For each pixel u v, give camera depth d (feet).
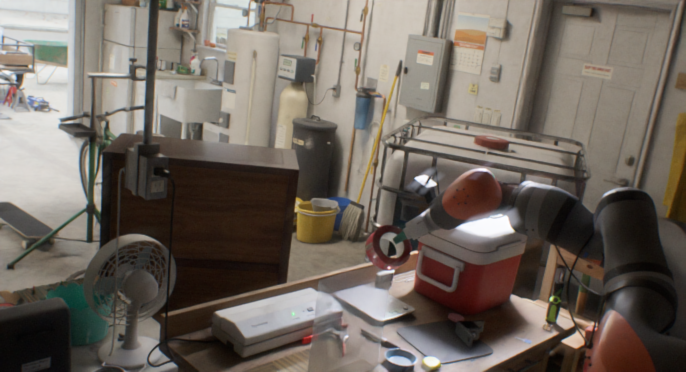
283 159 10.103
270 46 19.420
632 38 13.520
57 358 5.711
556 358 8.253
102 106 25.141
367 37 18.136
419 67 16.580
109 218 9.494
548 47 14.830
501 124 15.445
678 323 13.070
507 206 5.886
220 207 9.686
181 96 21.375
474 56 15.756
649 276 4.390
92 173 14.227
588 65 14.221
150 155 5.353
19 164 20.759
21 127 25.506
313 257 16.324
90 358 6.370
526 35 14.771
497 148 12.114
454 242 7.032
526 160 11.502
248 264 9.949
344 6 18.633
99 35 24.556
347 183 19.149
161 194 5.412
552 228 5.245
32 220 15.390
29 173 19.991
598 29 14.003
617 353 3.910
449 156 10.627
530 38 14.671
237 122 19.767
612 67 13.864
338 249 17.081
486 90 15.640
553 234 5.259
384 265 6.157
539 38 14.698
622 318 4.126
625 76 13.693
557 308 7.113
